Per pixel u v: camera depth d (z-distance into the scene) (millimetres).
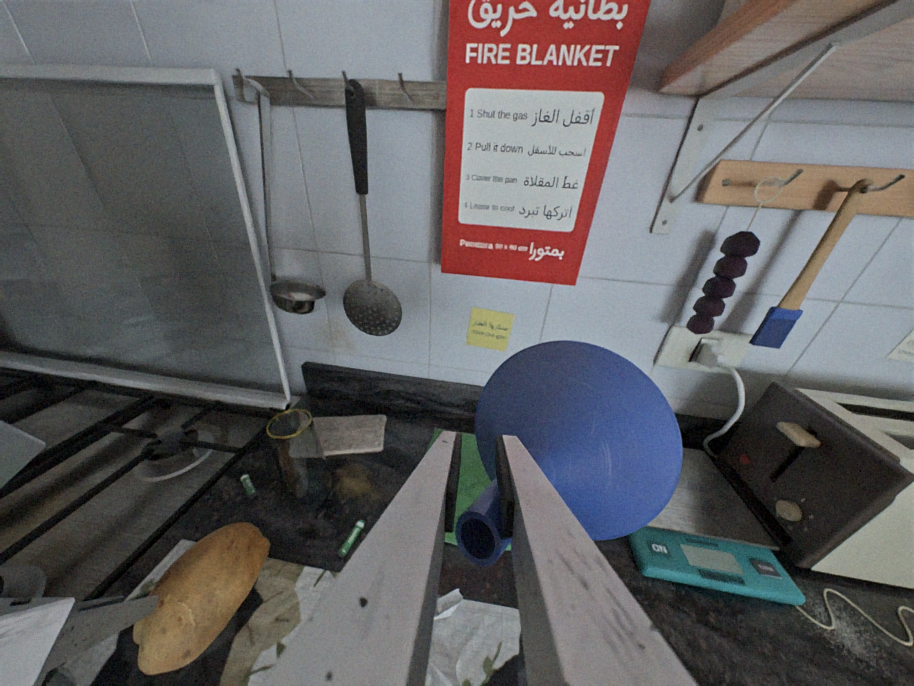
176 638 242
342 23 352
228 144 406
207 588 265
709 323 396
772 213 376
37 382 631
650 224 402
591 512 129
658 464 136
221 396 594
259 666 269
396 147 404
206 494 411
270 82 380
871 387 461
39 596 340
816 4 177
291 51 372
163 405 613
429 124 386
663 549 362
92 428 525
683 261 417
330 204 454
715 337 453
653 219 399
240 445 550
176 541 357
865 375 454
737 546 373
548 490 62
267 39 370
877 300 404
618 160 374
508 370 178
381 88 365
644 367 503
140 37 389
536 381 150
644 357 495
